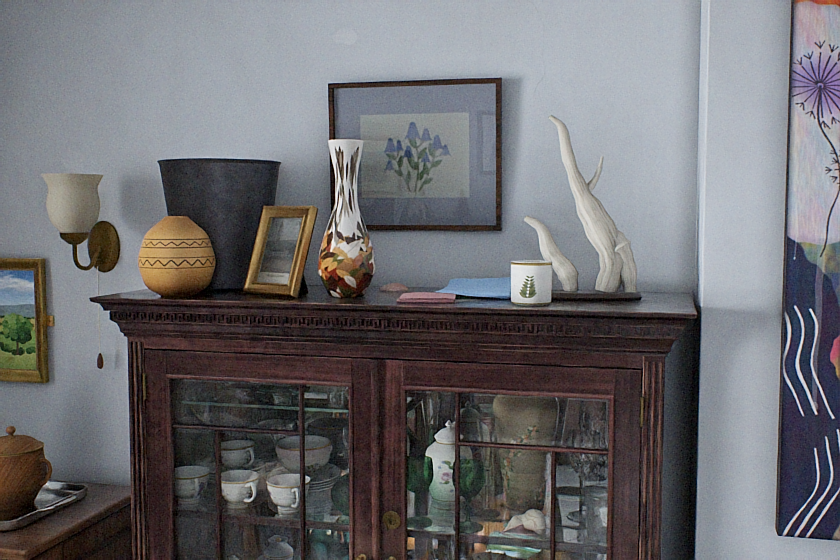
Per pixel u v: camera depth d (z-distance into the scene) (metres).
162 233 1.734
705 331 1.606
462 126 1.967
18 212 2.261
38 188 2.242
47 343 2.268
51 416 2.281
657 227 1.903
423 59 1.994
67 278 2.242
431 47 1.987
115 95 2.175
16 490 1.990
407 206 2.018
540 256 1.965
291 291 1.741
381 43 2.013
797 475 1.550
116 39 2.164
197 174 1.828
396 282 2.045
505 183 1.971
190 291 1.760
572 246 1.947
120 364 2.224
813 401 1.535
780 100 1.550
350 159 1.739
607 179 1.920
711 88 1.574
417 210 2.014
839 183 1.501
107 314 2.223
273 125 2.086
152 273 1.731
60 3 2.191
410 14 1.993
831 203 1.506
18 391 2.298
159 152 2.159
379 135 2.013
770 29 1.545
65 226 2.056
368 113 2.013
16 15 2.222
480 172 1.971
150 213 2.176
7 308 2.283
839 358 1.521
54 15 2.198
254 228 1.889
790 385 1.542
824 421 1.534
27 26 2.217
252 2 2.077
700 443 1.622
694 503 1.699
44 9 2.203
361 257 1.735
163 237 1.729
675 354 1.913
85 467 2.268
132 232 2.191
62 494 2.124
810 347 1.530
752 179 1.569
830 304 1.518
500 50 1.953
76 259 2.101
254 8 2.077
